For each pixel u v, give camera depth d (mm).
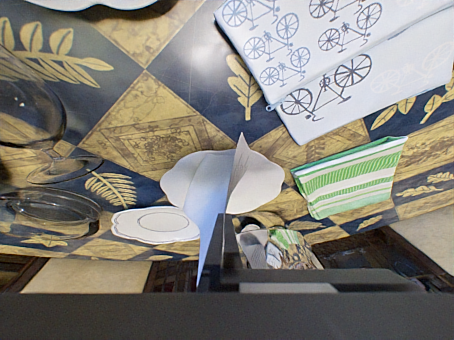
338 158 232
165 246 452
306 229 457
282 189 303
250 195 293
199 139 206
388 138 223
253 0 112
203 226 203
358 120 207
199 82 158
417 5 121
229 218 97
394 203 389
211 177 223
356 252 3086
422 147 255
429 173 310
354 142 234
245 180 264
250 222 321
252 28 121
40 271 416
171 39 133
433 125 225
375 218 445
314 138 212
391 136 232
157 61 143
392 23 128
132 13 120
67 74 144
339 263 3094
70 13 117
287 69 143
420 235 454
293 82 150
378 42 137
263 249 247
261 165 231
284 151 234
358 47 138
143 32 128
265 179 260
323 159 245
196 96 167
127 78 150
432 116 213
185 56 142
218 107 178
